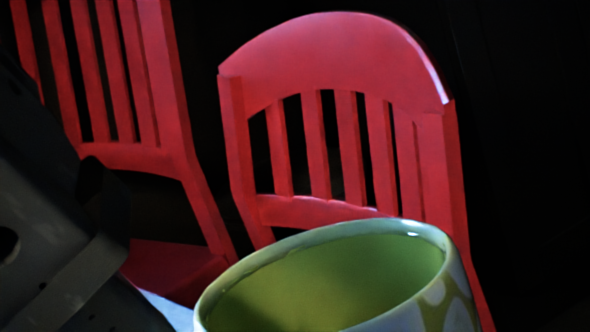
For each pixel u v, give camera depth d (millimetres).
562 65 2131
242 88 1490
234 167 1516
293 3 2306
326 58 1389
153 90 1754
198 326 419
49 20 1894
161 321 320
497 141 2075
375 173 1364
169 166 1772
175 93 1683
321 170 1439
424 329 396
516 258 2127
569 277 2270
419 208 1300
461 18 2005
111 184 294
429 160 1196
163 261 1802
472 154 2083
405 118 1287
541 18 2105
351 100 1373
